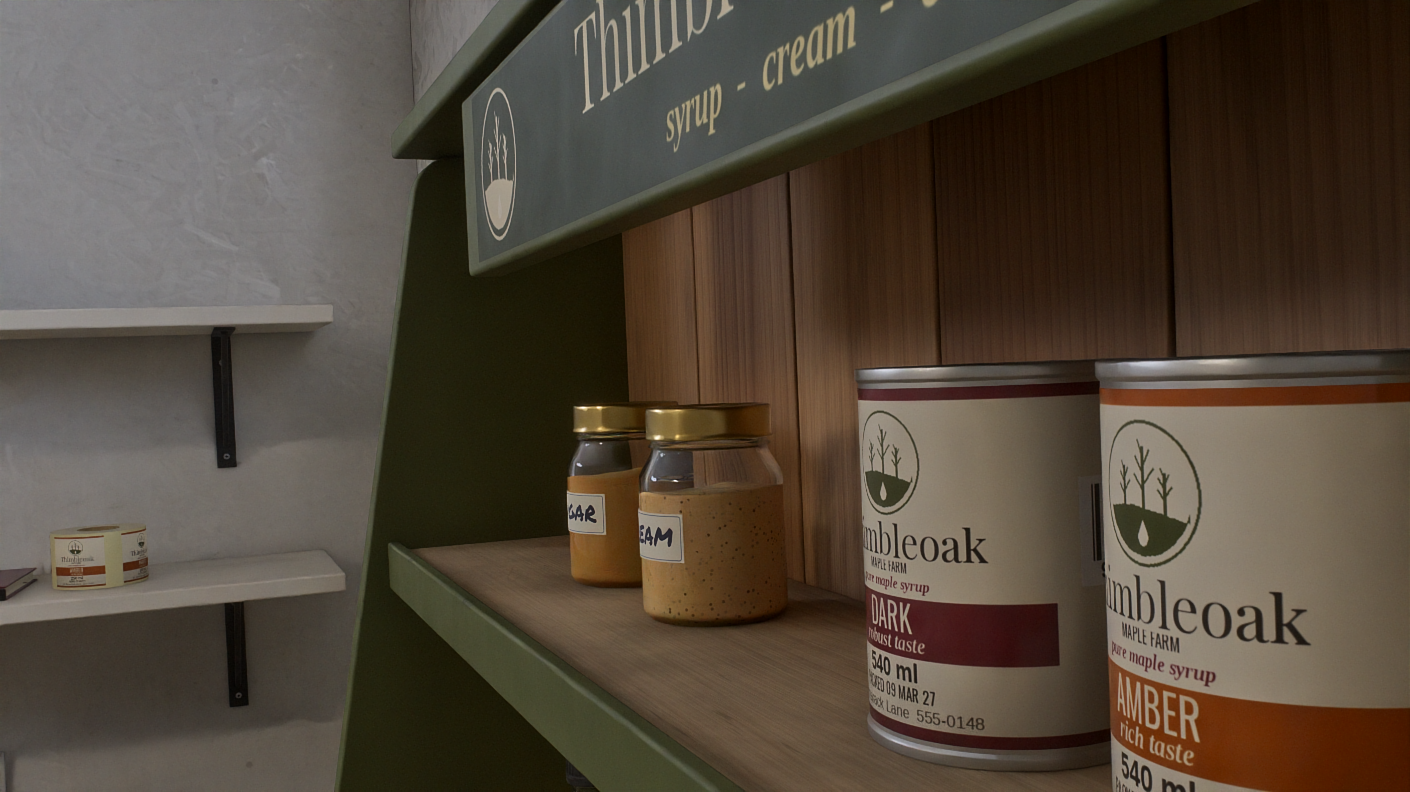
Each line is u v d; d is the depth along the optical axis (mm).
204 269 1680
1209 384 248
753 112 340
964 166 518
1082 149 450
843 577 632
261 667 1711
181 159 1669
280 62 1715
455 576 739
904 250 564
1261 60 374
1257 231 379
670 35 393
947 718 358
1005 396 348
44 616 1389
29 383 1604
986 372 348
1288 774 242
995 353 504
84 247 1626
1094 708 353
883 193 579
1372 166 341
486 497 890
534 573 738
